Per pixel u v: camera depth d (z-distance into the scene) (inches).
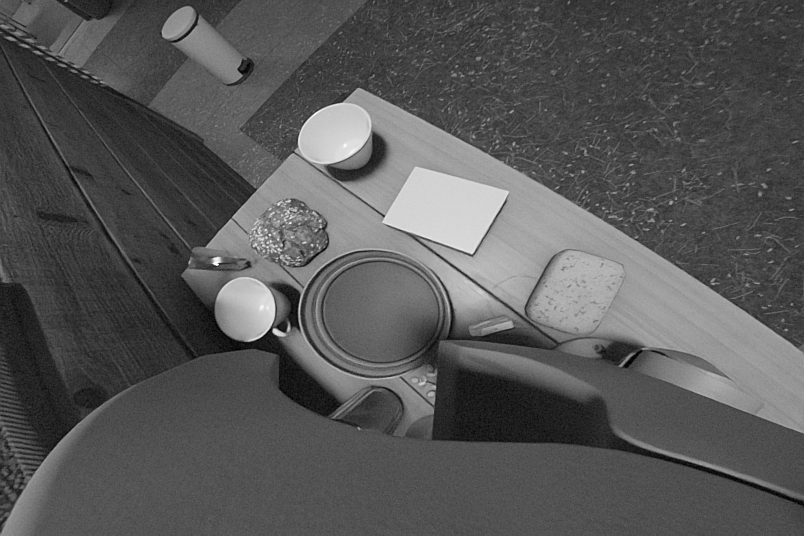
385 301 12.86
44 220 13.61
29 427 4.58
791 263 33.01
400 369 11.87
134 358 10.93
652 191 39.21
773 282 33.53
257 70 66.68
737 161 35.95
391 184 13.60
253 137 64.21
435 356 12.18
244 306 14.08
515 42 47.50
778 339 8.54
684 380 5.54
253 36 68.94
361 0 59.28
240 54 64.68
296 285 14.68
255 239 13.99
